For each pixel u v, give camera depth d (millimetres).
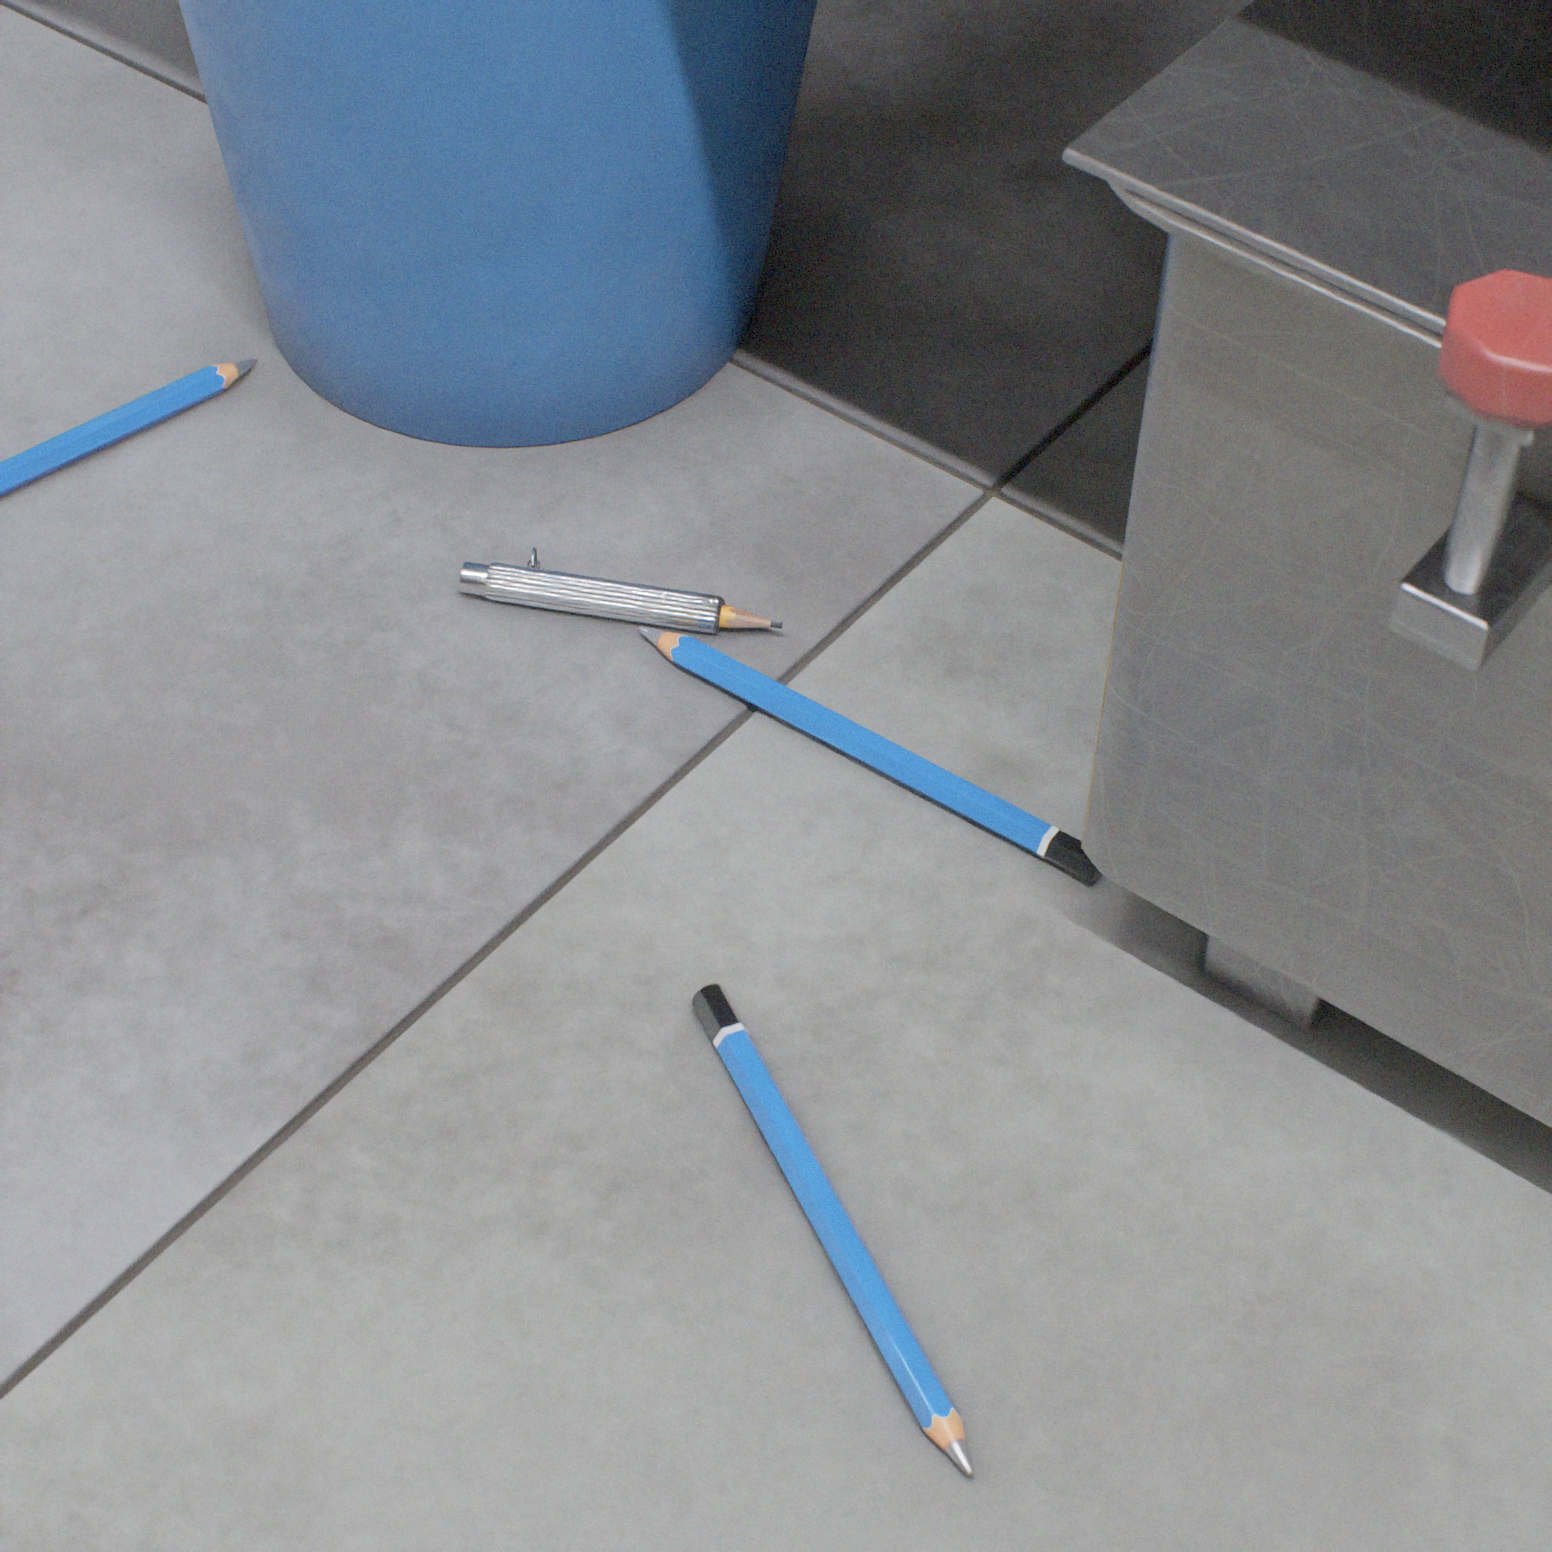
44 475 1061
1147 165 706
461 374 1045
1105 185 1192
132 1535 783
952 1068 896
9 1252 842
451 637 1012
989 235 1168
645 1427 811
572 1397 817
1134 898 942
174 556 1035
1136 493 792
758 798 966
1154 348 759
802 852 951
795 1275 845
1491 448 651
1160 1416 817
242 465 1067
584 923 930
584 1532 789
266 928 925
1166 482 778
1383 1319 839
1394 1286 846
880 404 1097
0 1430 803
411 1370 821
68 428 1079
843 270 1150
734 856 949
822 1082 891
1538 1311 841
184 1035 896
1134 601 813
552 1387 819
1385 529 740
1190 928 934
